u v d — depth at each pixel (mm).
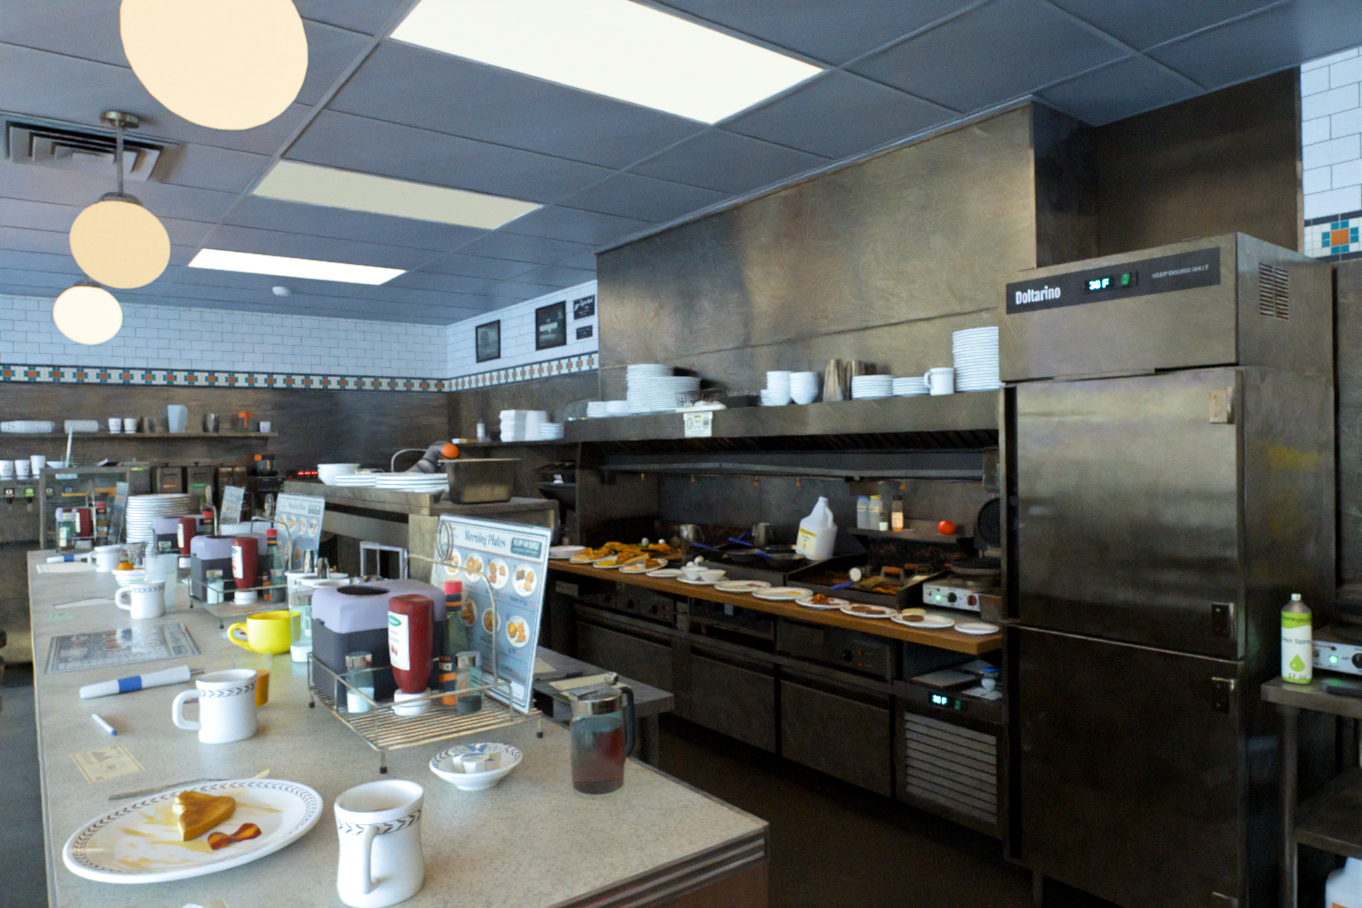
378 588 1475
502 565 1417
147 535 3616
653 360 4906
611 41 2585
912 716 3279
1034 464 2719
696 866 929
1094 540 2570
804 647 3702
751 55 2693
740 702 4039
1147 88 2980
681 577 4180
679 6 2383
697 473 4782
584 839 962
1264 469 2371
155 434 6684
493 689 1378
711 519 5229
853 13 2435
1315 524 2614
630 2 2359
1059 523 2657
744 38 2567
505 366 7382
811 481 4566
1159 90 2998
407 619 1283
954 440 3308
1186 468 2364
